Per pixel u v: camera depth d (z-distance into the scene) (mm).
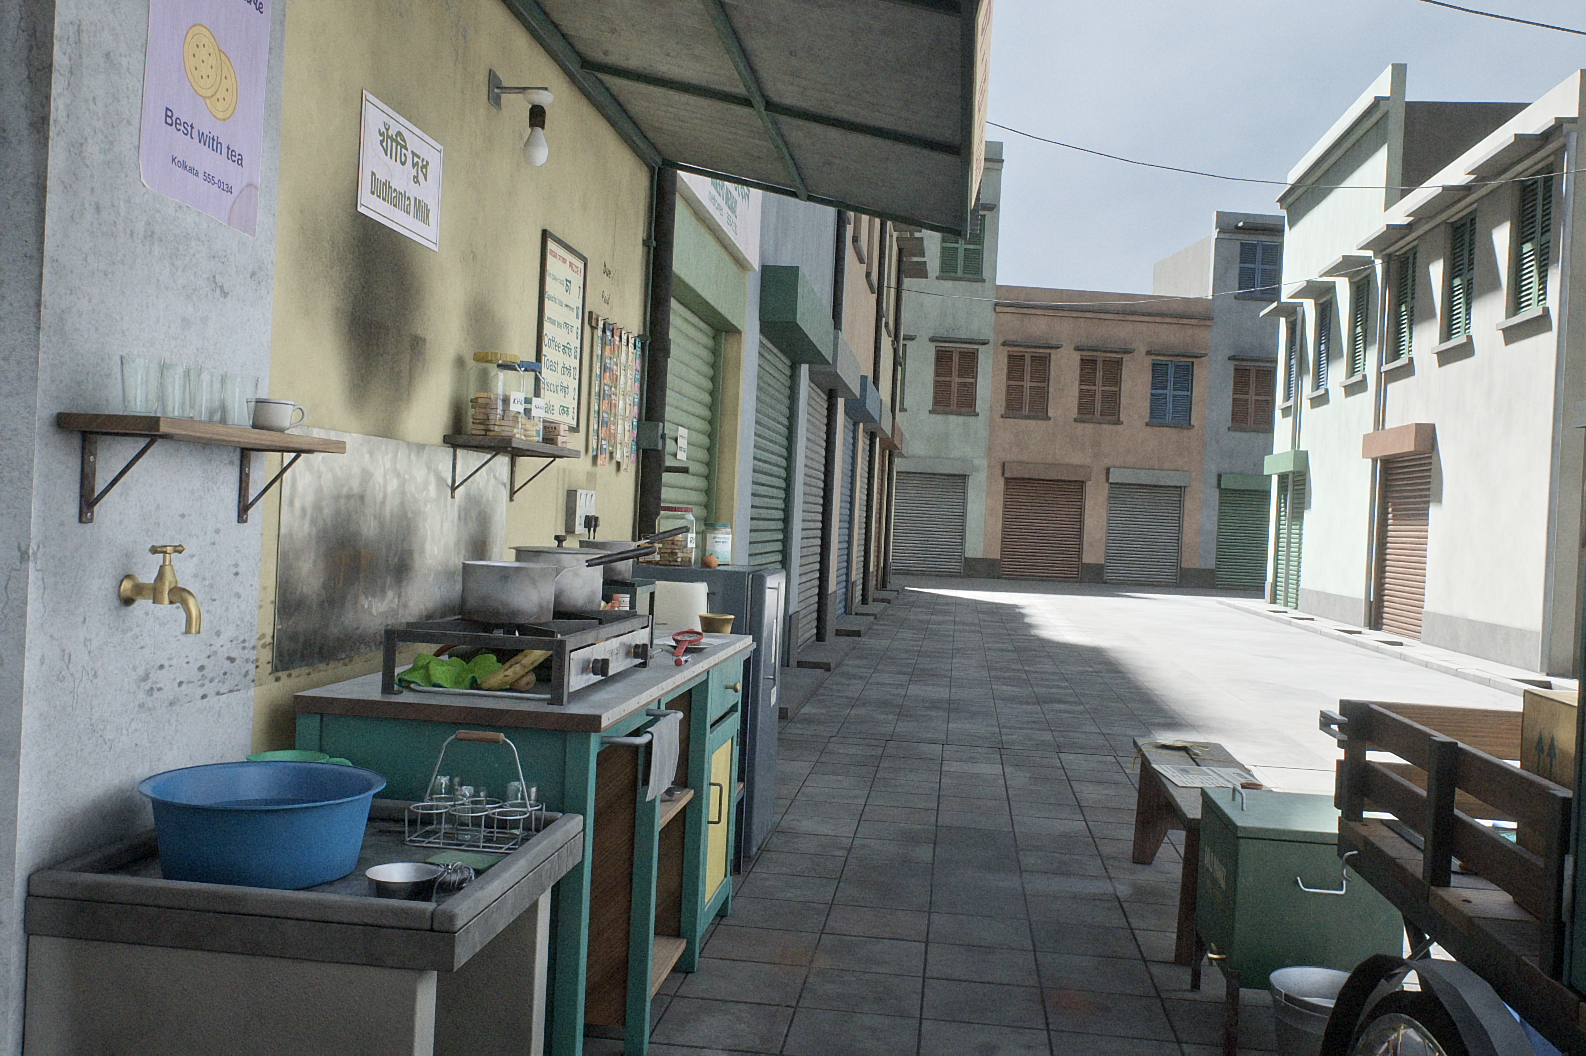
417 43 2963
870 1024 3205
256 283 2347
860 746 7136
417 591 3102
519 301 3715
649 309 5064
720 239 6537
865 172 4419
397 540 2978
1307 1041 2794
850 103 3669
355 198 2704
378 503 2871
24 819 1824
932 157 4015
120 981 1820
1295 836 3086
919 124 3715
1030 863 4821
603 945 2960
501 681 2521
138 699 2067
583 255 4245
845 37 3143
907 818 5456
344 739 2437
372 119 2755
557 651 2444
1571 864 1238
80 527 1910
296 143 2460
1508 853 1437
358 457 2765
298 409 2516
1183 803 3834
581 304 4279
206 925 1801
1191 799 3898
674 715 2739
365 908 1775
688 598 4335
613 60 3889
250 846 1875
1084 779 6503
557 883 2391
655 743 2551
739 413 7410
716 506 7380
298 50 2450
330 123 2585
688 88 3885
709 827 3657
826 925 3969
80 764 1936
